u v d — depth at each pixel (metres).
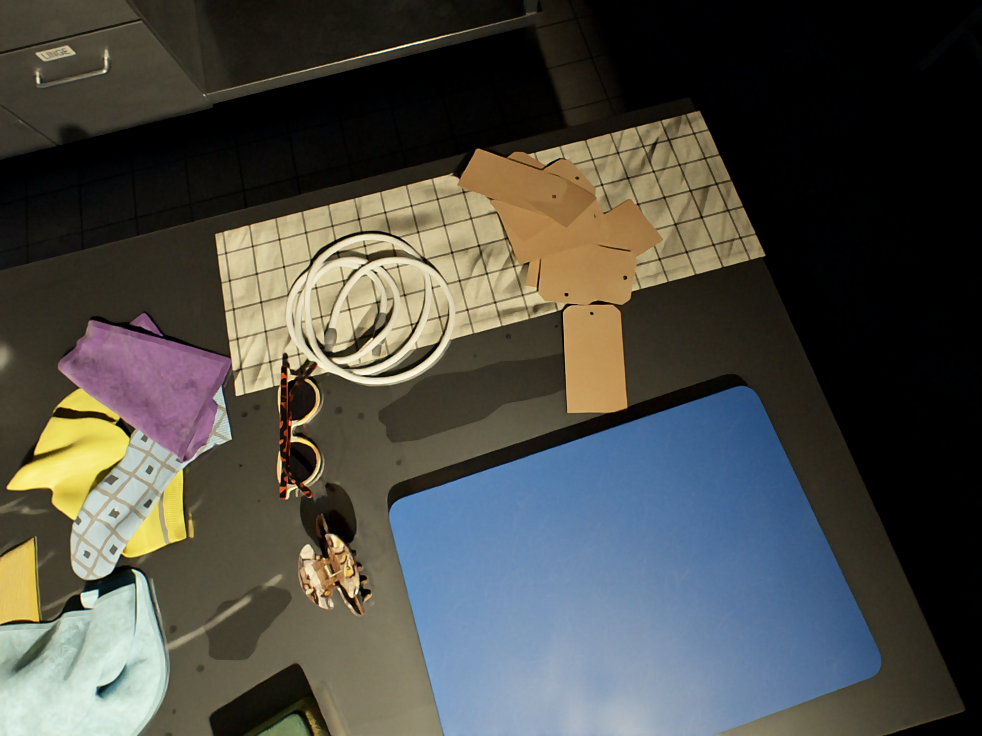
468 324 0.484
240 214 0.526
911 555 1.231
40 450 0.452
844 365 1.359
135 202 1.576
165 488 0.445
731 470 0.427
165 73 1.323
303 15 1.504
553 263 0.491
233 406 0.473
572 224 0.500
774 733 0.389
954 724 1.137
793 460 0.441
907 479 1.277
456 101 1.630
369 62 1.483
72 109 1.353
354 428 0.463
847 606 0.396
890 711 0.390
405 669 0.410
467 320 0.485
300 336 0.474
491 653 0.397
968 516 1.249
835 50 1.627
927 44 1.619
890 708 0.390
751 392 0.443
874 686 0.394
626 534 0.416
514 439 0.455
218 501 0.450
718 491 0.423
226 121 1.643
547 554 0.415
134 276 0.512
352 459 0.456
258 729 0.387
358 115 1.630
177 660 0.418
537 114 1.605
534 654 0.396
